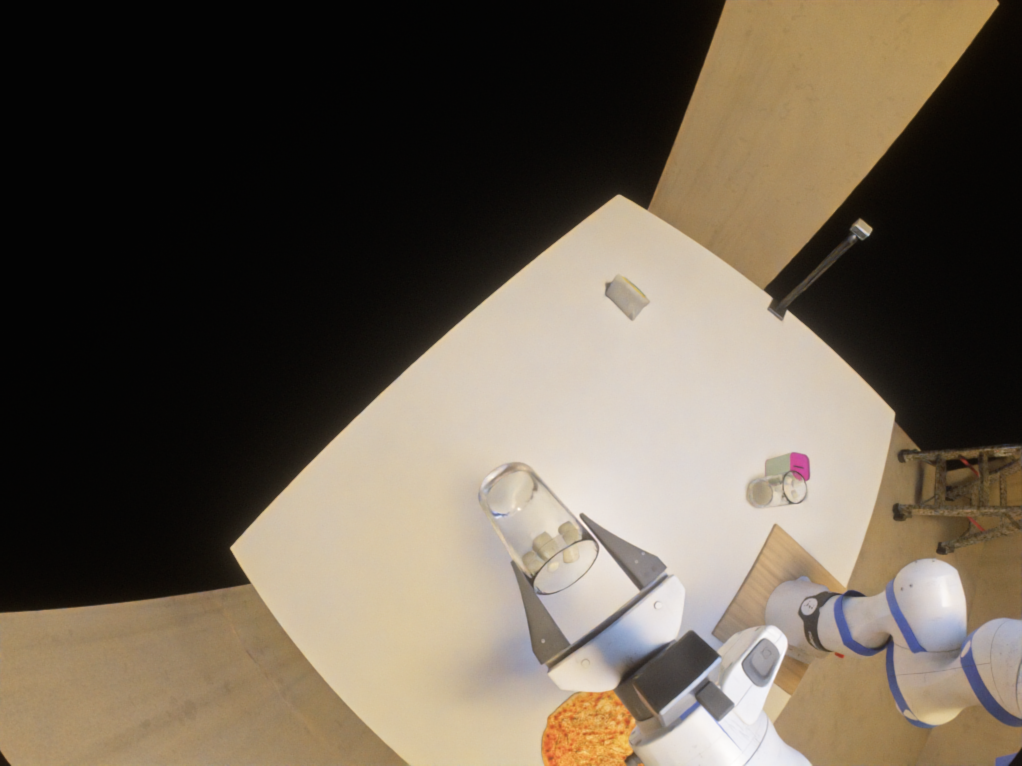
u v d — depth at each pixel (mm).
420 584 604
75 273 250
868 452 696
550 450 712
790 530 631
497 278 1231
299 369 743
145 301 360
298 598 579
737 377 781
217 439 638
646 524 651
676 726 138
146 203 288
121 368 372
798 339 833
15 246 169
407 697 514
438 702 512
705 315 852
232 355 560
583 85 786
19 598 283
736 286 899
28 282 200
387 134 518
